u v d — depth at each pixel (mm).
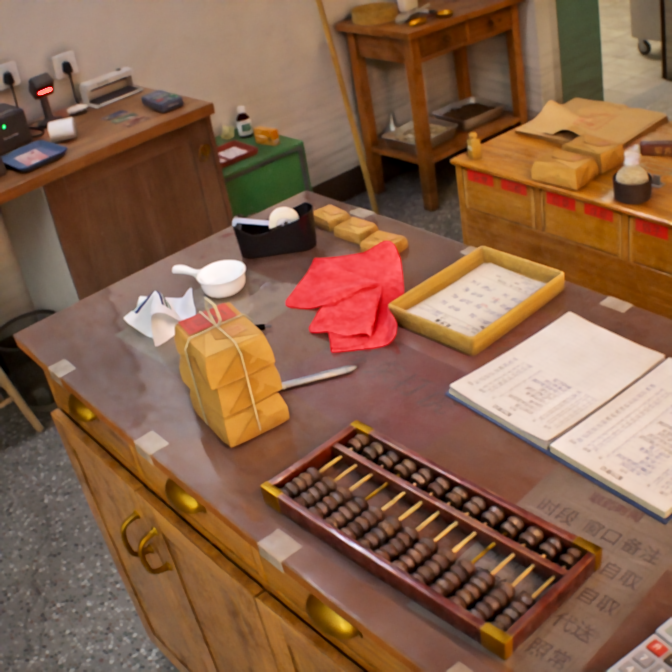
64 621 2318
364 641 1095
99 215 2884
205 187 3101
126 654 2196
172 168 3001
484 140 4631
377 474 1164
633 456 1118
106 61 3293
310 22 3824
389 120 4224
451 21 3702
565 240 2132
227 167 3390
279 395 1304
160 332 1561
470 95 4477
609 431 1166
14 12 2994
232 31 3596
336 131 4122
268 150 3474
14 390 2998
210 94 3636
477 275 1570
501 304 1479
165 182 3002
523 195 2174
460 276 1585
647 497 1051
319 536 1105
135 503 1557
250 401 1274
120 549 1879
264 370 1274
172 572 1593
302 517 1115
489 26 3905
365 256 1707
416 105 3794
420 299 1534
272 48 3748
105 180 2856
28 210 2946
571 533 1008
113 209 2910
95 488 1779
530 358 1336
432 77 4392
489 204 2282
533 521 1035
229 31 3587
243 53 3666
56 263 2956
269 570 1240
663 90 4999
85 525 2641
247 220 1763
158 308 1538
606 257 2053
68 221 2811
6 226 3256
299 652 1244
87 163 2742
